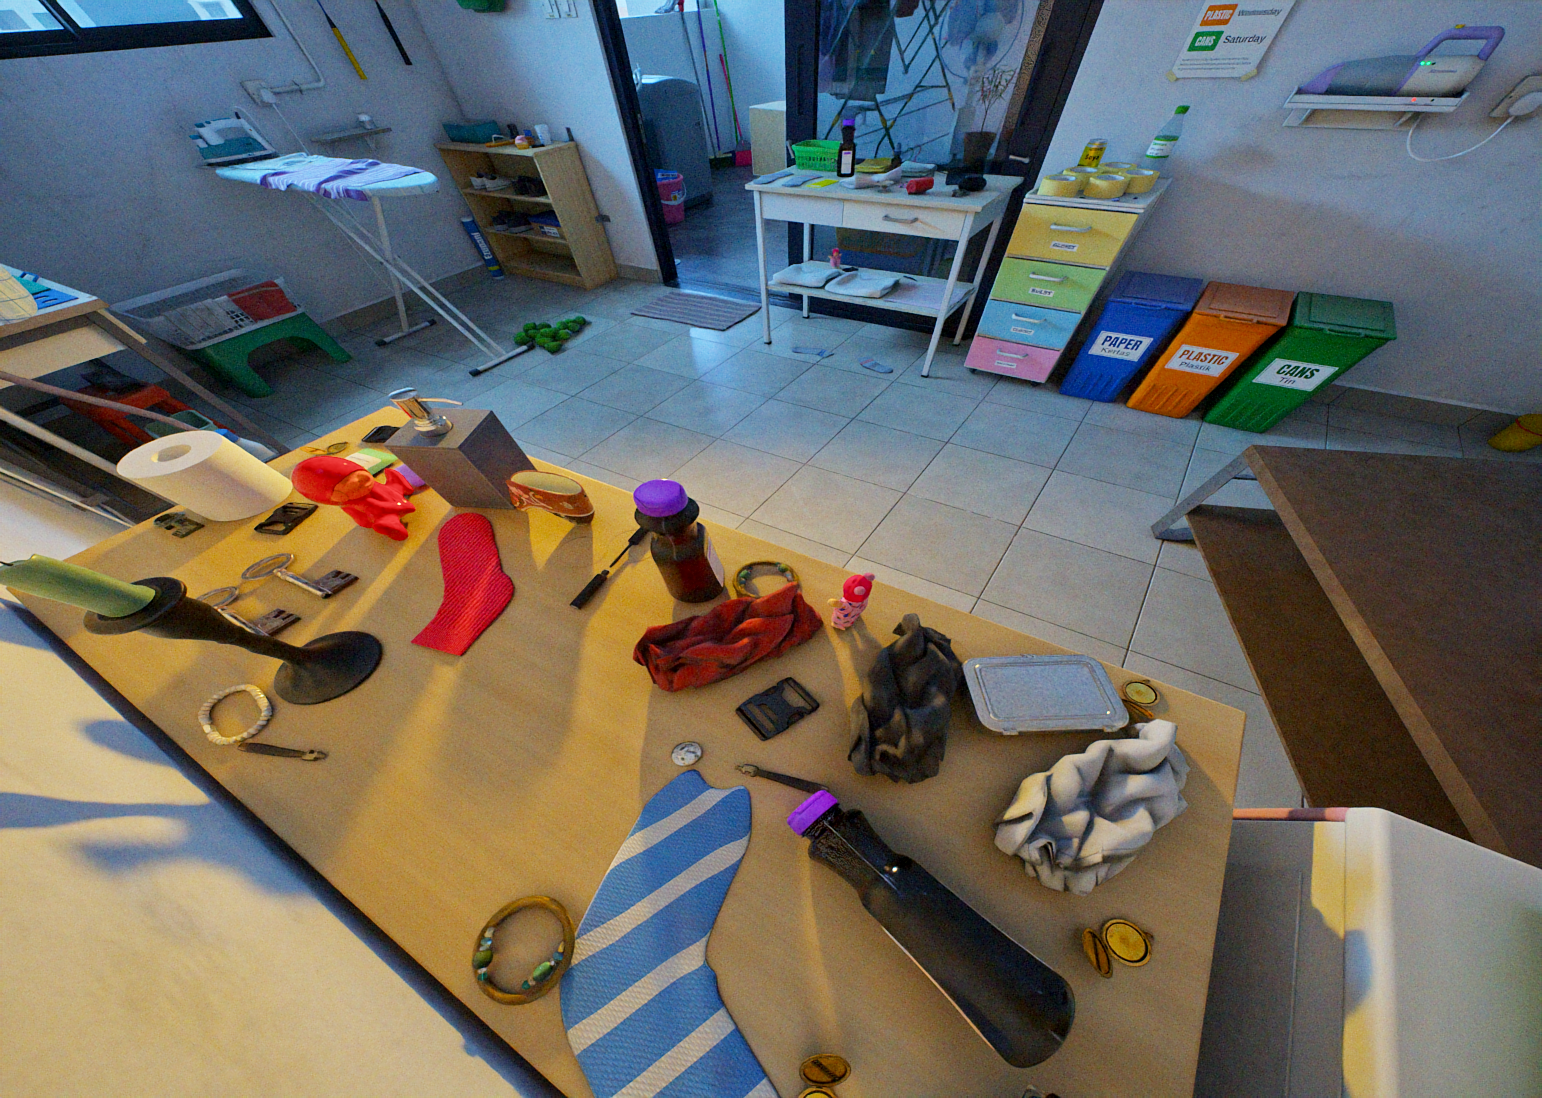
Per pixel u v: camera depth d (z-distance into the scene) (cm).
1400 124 139.1
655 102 345.0
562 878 36.9
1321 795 95.7
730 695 45.9
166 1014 23.6
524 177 270.6
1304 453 122.3
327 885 39.2
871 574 43.5
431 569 57.5
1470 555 100.1
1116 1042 30.2
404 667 49.2
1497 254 151.2
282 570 57.1
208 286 232.9
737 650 43.8
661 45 403.1
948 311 204.9
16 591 57.7
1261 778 111.7
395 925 35.4
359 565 58.3
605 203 282.0
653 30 392.1
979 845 37.3
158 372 234.3
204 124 199.6
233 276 234.0
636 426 211.1
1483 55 121.6
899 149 179.3
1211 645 133.7
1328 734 103.1
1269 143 153.4
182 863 33.4
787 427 206.4
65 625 54.2
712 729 43.9
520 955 34.0
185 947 27.5
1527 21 119.5
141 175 202.6
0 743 35.3
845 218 185.7
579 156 262.9
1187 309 167.3
